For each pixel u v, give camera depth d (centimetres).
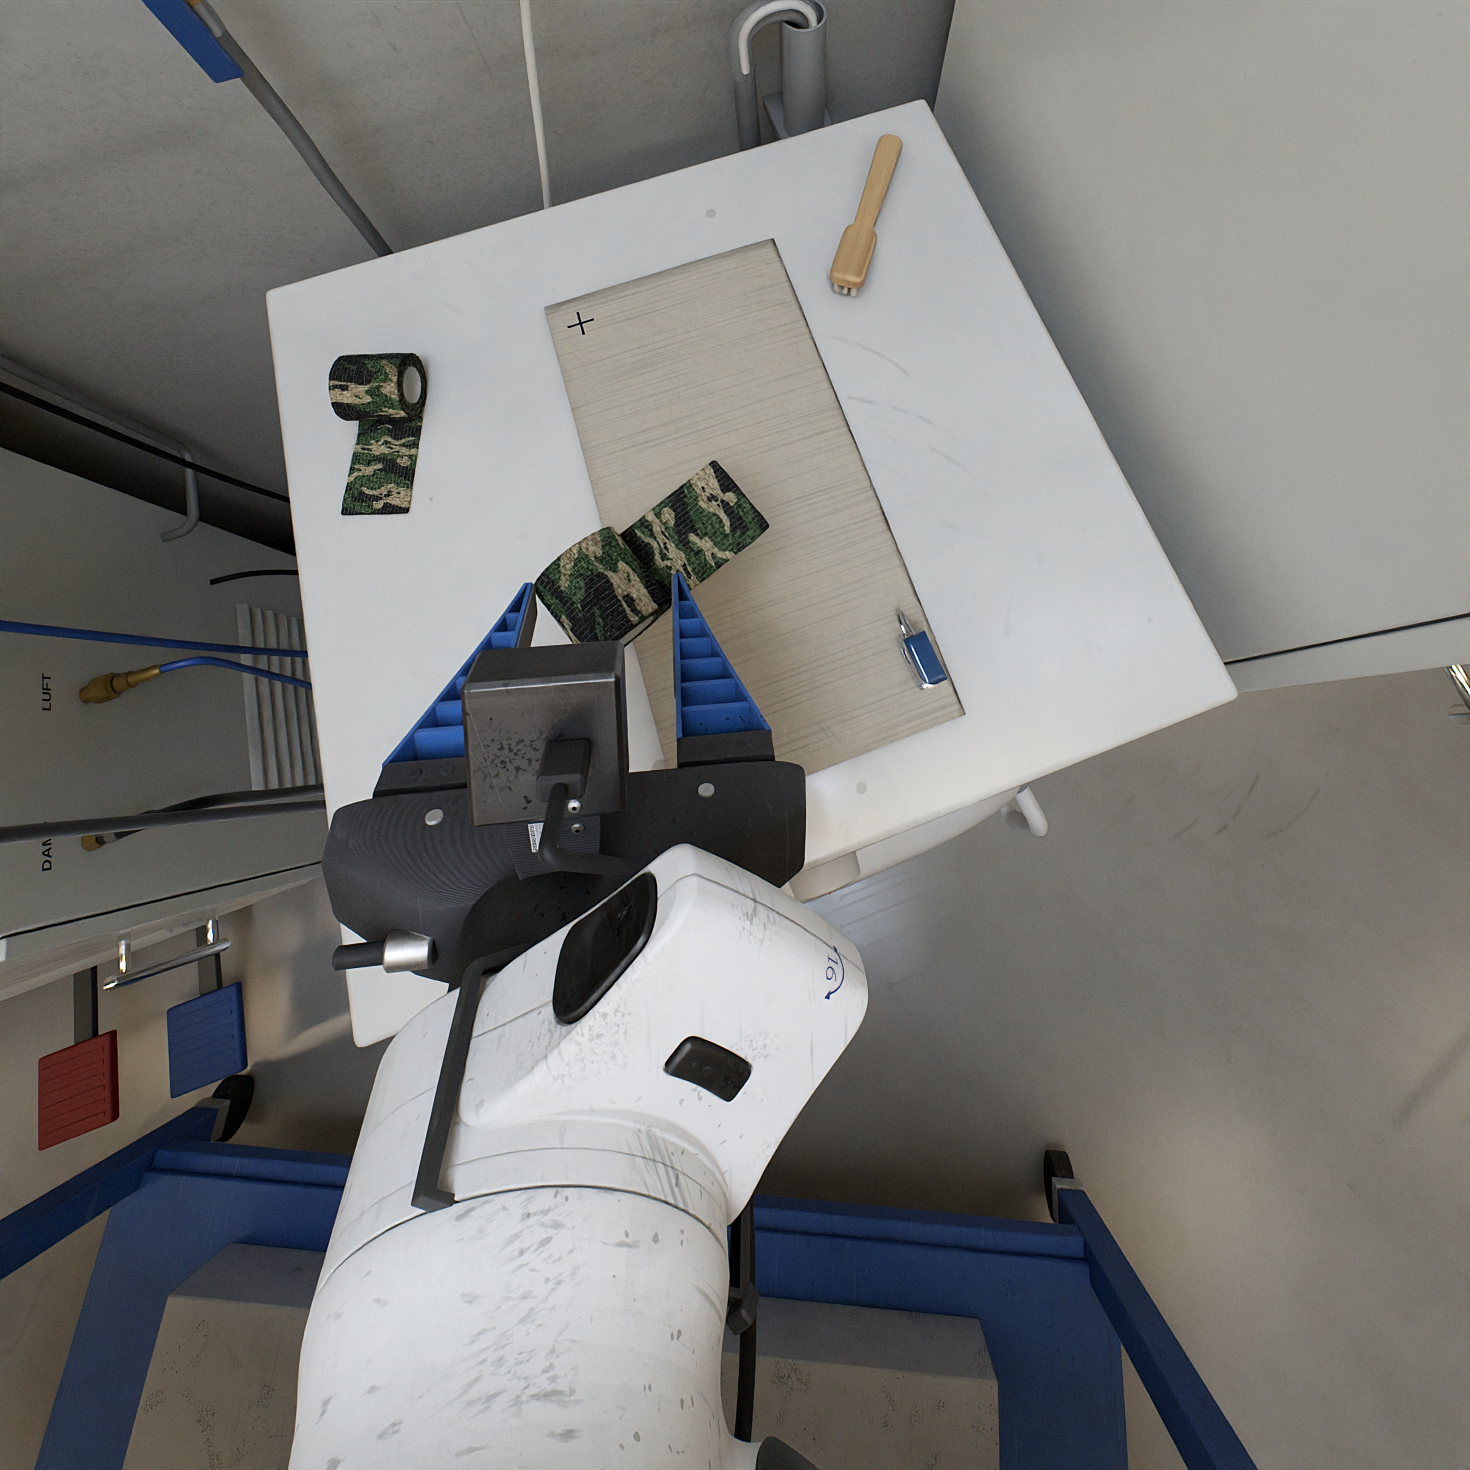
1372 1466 101.9
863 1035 119.5
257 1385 83.1
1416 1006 119.7
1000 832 129.1
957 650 58.3
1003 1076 117.4
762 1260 93.7
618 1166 17.6
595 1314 15.7
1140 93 53.8
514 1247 16.1
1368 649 50.1
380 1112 19.3
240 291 84.5
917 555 60.9
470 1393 14.5
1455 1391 104.3
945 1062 118.1
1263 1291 108.2
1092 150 61.3
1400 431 42.4
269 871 97.6
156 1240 95.2
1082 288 69.3
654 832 27.4
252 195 74.4
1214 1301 107.9
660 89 79.5
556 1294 15.7
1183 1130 114.7
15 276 73.5
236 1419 82.1
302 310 69.7
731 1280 19.9
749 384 66.0
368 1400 14.8
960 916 124.9
